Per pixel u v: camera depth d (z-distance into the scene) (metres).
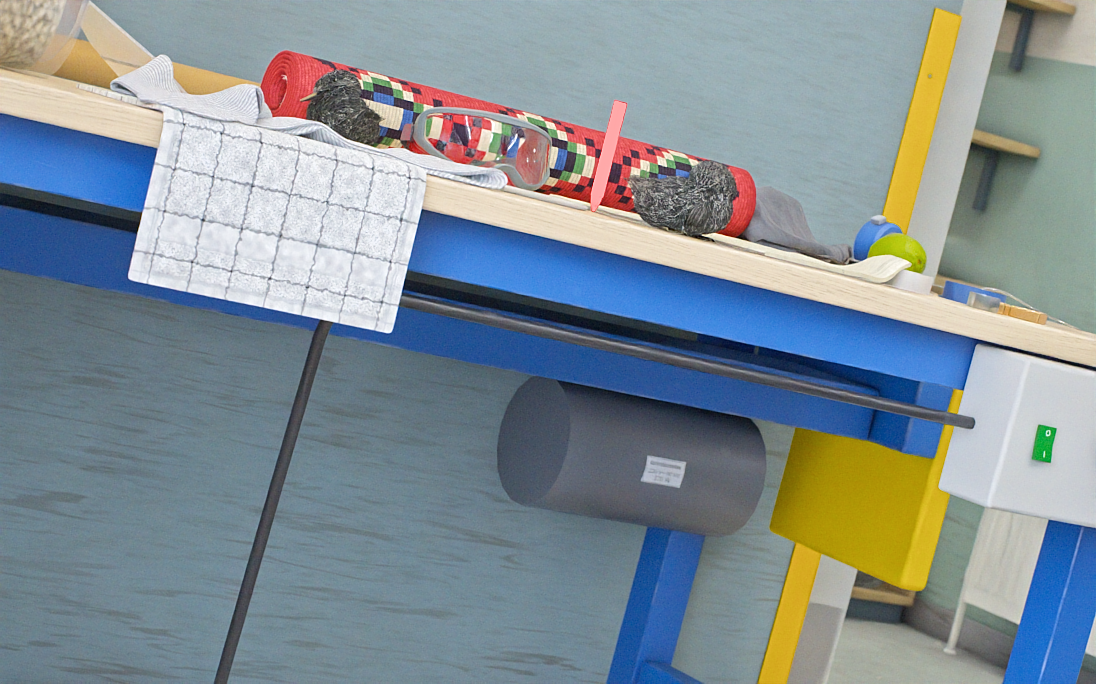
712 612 3.784
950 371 2.744
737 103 3.632
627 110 3.543
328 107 2.568
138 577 3.306
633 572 3.698
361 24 3.314
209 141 2.203
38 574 3.234
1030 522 5.455
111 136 2.165
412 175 2.312
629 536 3.683
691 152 3.609
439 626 3.551
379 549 3.480
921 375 2.725
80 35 3.124
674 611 3.582
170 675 3.356
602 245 2.433
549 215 2.397
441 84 3.390
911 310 2.637
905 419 3.390
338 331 3.008
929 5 3.771
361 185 2.283
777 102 3.666
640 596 3.586
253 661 3.415
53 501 3.226
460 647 3.575
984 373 2.731
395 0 3.332
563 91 3.486
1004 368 2.706
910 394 3.390
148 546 3.305
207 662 3.380
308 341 3.365
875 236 3.138
